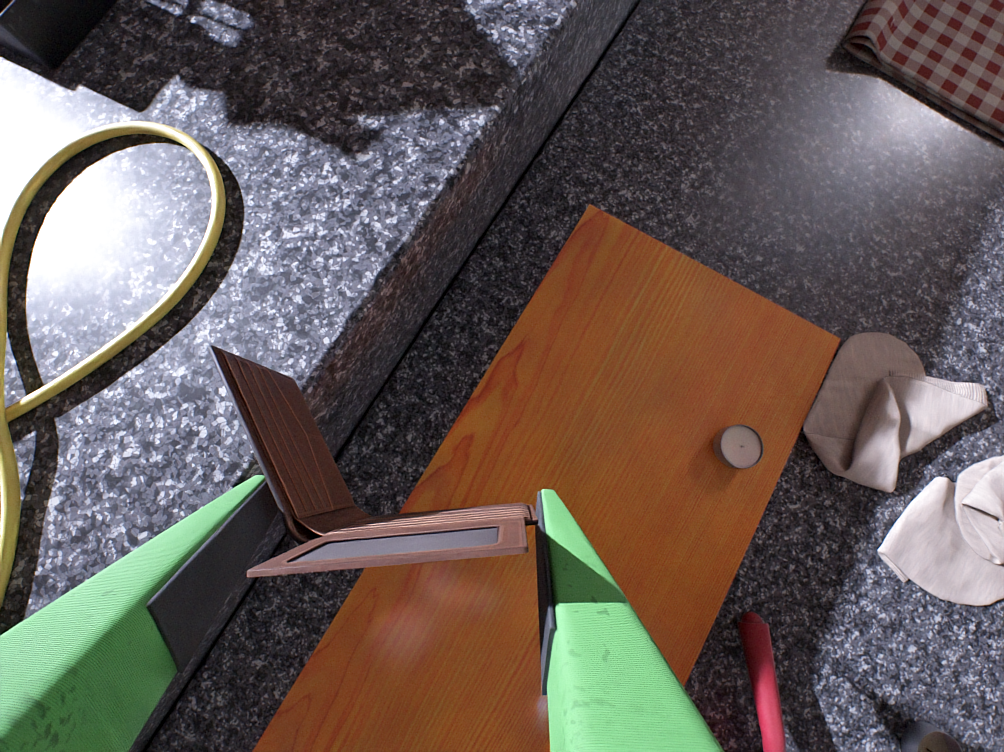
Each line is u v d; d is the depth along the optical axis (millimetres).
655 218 441
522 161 427
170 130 222
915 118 470
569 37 264
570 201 444
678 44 485
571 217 440
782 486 390
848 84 478
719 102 470
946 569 373
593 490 385
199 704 349
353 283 213
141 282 212
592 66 471
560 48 260
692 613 366
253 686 353
